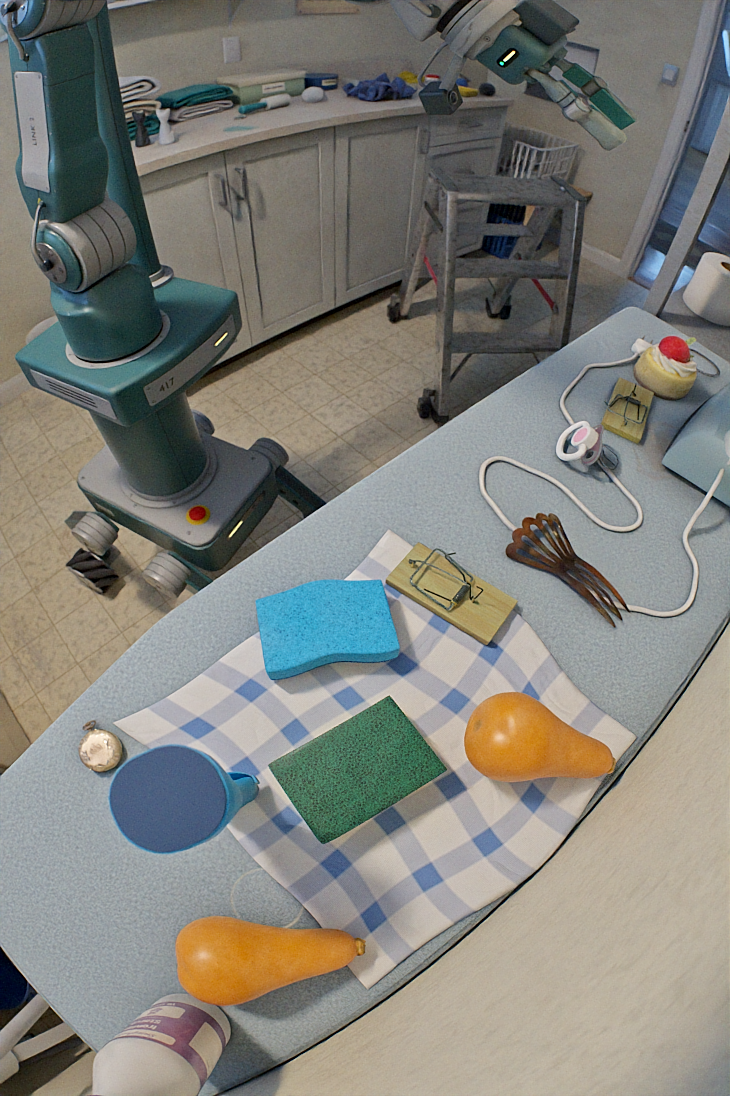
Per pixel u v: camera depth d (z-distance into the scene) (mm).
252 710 379
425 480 503
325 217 1571
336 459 1656
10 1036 270
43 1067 486
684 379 558
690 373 561
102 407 689
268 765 329
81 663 1263
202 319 736
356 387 1841
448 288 1408
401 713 353
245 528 1068
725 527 485
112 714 371
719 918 131
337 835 304
